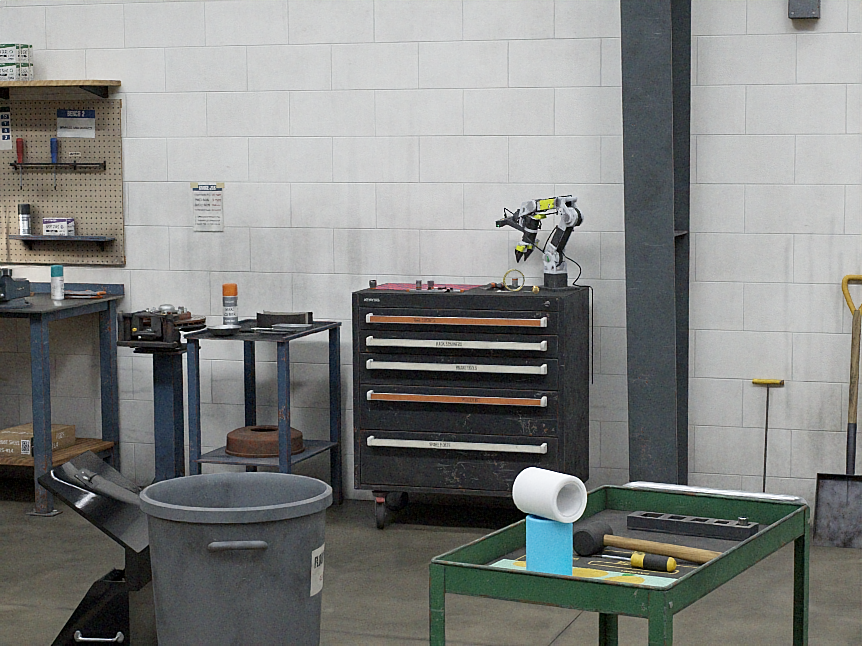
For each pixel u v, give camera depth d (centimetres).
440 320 767.2
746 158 780.3
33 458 835.0
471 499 834.9
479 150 817.0
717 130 783.0
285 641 483.0
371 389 783.2
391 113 828.2
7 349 903.2
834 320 775.6
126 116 870.0
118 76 869.2
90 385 890.7
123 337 810.5
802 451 785.4
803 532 393.7
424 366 771.2
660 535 390.9
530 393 763.6
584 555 372.0
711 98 782.4
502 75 810.2
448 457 776.6
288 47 840.6
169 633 485.4
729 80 779.2
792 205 776.2
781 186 776.9
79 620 570.0
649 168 754.3
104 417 877.5
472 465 773.9
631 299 767.7
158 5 859.0
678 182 786.2
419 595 679.6
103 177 874.8
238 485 518.9
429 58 820.0
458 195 822.2
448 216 824.7
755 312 785.7
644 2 741.6
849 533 750.8
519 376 764.2
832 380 778.4
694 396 797.7
